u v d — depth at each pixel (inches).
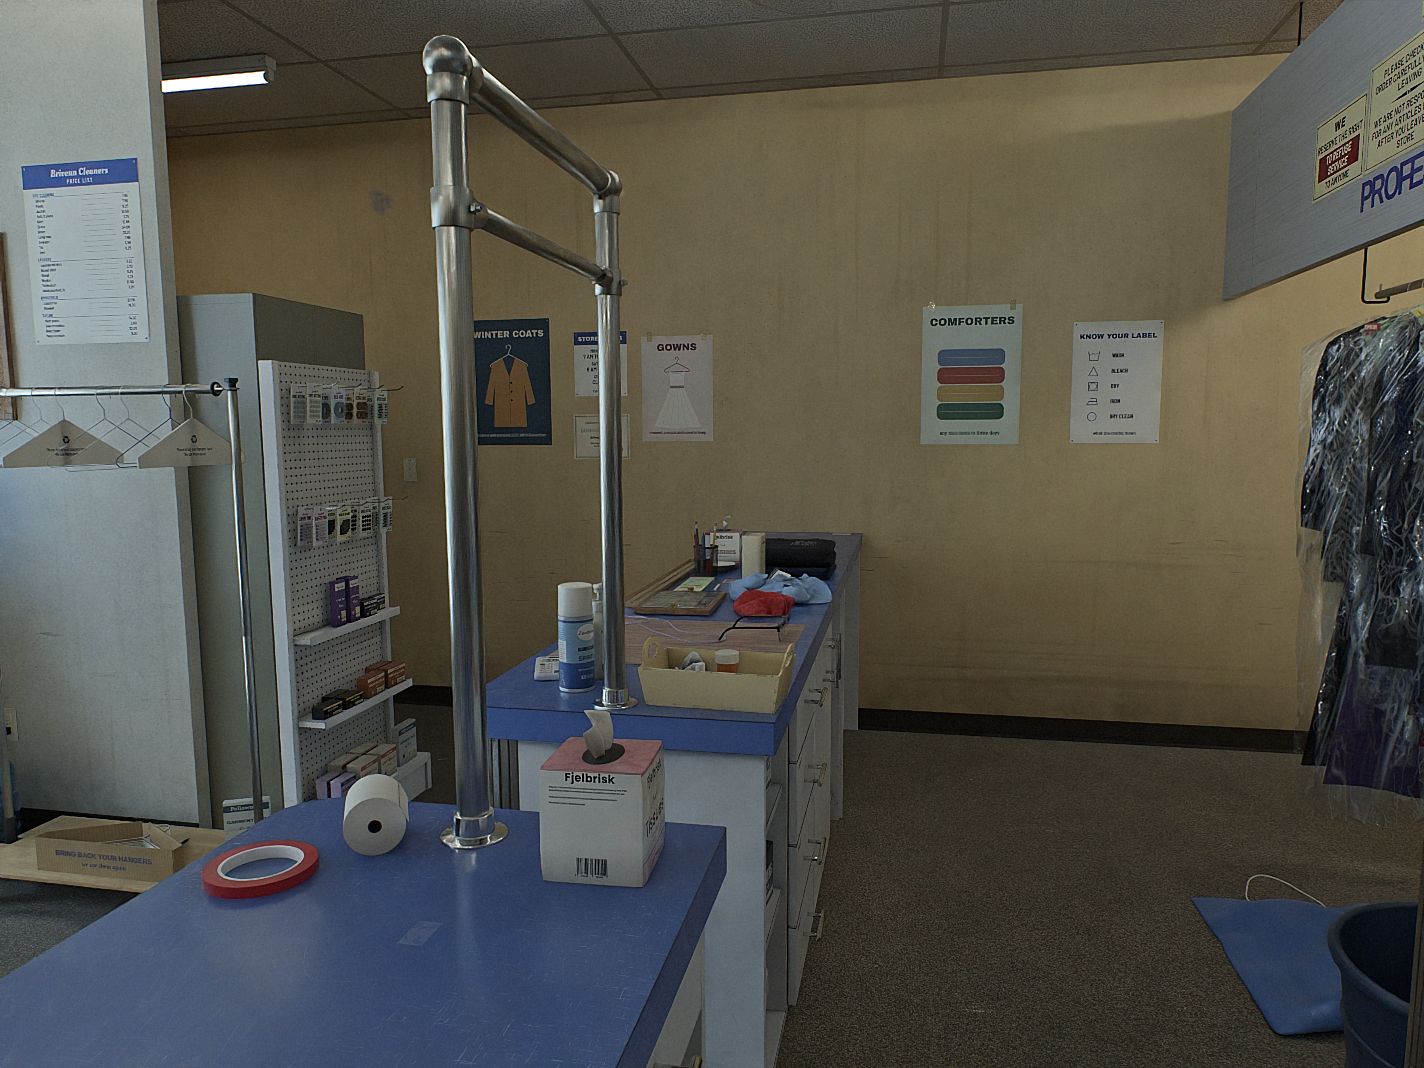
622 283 63.24
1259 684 162.97
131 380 121.32
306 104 173.12
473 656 43.73
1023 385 165.17
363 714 143.18
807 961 100.54
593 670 70.49
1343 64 113.89
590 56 151.72
